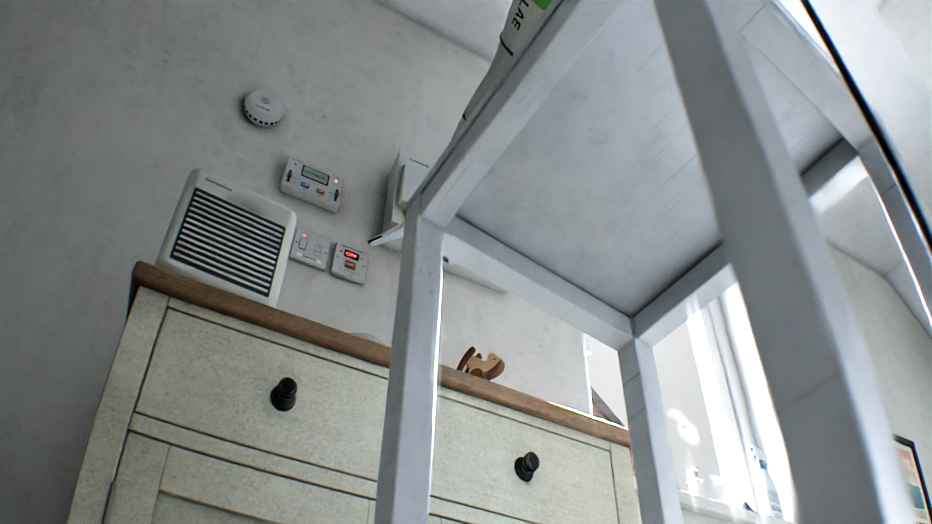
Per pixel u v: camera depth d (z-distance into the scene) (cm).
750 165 36.3
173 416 85.3
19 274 120.7
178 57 173.5
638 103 75.0
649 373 95.0
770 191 34.5
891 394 269.0
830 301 30.6
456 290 177.5
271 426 91.3
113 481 76.5
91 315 125.3
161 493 80.1
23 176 131.7
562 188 83.2
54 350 117.5
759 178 35.4
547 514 105.8
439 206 80.1
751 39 65.6
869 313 298.7
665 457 87.4
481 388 110.9
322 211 169.4
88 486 74.7
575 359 185.8
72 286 126.1
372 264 168.0
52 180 135.4
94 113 150.3
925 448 261.6
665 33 48.2
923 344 316.0
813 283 30.4
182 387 88.0
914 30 214.5
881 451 26.1
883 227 308.8
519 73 69.7
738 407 231.1
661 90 73.9
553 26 66.4
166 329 91.2
